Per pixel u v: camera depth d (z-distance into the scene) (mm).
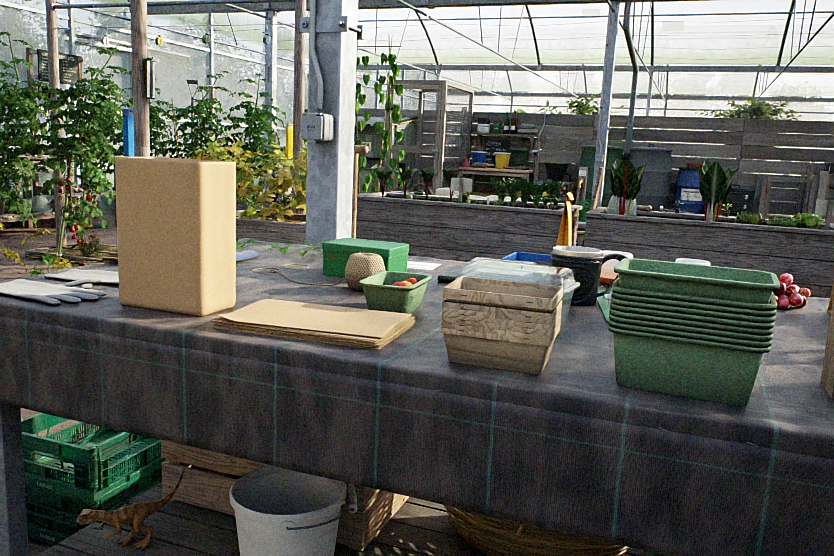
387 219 4831
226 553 1426
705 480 791
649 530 824
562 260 1332
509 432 867
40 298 1162
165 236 1121
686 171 8309
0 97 3891
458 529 1502
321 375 950
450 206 4644
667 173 8345
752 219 4303
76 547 1421
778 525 772
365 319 1087
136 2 3676
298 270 1576
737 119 8391
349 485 1333
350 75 1976
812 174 8138
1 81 3984
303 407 968
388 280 1293
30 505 1961
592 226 4350
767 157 8340
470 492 898
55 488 1814
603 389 867
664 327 833
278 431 989
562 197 8744
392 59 6596
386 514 1563
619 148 8502
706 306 812
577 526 853
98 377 1095
